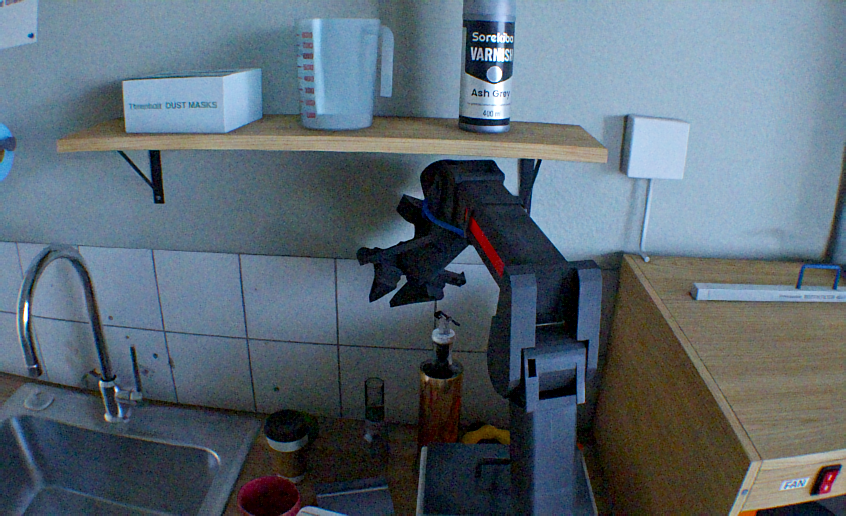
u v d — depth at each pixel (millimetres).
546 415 523
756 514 741
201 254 929
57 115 863
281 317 962
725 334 652
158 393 1032
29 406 951
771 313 702
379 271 797
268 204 905
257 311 960
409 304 943
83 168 895
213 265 935
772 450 450
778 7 759
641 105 829
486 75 713
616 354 887
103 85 845
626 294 856
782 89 804
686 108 826
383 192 891
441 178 699
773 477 446
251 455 926
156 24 811
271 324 967
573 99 831
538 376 515
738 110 821
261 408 1028
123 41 820
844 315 693
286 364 993
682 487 579
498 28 694
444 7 795
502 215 603
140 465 951
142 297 962
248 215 912
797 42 775
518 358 509
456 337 961
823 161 838
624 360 843
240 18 807
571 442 530
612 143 851
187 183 898
